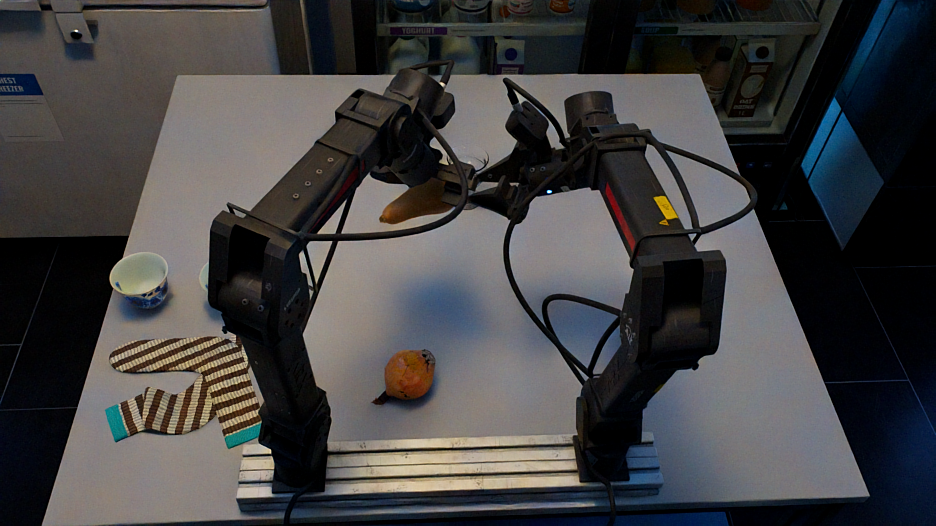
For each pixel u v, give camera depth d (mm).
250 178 1511
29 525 1815
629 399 932
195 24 1814
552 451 1119
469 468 1098
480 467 1099
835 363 2188
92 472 1117
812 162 2534
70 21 1757
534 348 1281
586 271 1391
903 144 2052
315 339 1277
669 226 804
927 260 2451
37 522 1820
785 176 2261
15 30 1799
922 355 2217
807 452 1178
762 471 1155
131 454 1136
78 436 1152
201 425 1166
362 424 1181
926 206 2197
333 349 1265
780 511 1903
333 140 853
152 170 1516
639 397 929
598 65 1914
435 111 1037
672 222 809
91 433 1155
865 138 2222
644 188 852
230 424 1168
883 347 2229
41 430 1969
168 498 1096
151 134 2049
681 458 1164
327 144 842
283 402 929
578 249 1424
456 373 1245
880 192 2157
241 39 1851
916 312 2316
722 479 1145
